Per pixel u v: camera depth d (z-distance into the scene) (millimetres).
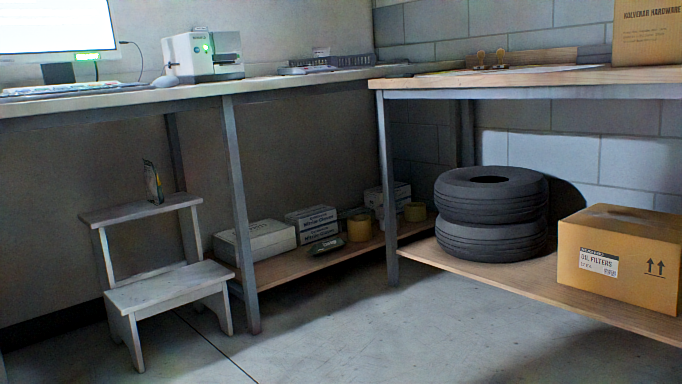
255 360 1755
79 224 2041
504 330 1814
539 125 2178
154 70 2136
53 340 2011
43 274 1987
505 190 1870
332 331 1902
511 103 2259
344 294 2196
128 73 2058
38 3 1606
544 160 2194
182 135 2248
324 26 2627
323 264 2103
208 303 2029
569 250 1708
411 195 2870
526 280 1803
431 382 1559
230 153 1753
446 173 2142
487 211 1885
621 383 1487
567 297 1659
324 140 2729
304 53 2576
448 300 2067
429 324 1895
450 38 2439
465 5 2337
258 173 2509
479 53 2038
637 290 1562
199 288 1796
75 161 2000
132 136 2118
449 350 1719
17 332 1958
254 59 2410
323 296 2194
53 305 2024
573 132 2069
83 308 2092
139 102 1516
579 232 1667
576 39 1983
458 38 2404
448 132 2569
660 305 1519
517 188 1875
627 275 1576
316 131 2689
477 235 1927
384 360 1692
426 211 2693
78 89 1443
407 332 1852
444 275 2303
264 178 2534
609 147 1972
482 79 1618
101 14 1719
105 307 2146
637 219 1669
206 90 1638
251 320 1903
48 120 1408
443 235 2043
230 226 2455
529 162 2252
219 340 1905
